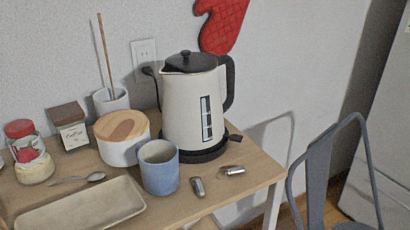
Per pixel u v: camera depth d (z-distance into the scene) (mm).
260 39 997
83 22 698
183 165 670
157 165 540
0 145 733
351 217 1600
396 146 1221
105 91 756
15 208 567
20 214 554
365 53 1350
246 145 730
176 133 653
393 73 1151
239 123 1139
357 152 1402
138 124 646
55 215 544
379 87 1218
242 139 752
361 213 1478
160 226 529
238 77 1027
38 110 740
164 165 544
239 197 598
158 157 627
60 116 663
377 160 1318
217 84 632
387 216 1349
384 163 1291
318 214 967
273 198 683
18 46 654
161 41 821
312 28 1098
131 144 621
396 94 1163
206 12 827
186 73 586
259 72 1066
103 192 590
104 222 530
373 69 1449
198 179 607
